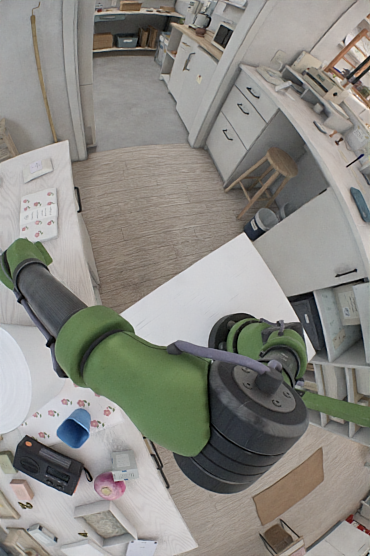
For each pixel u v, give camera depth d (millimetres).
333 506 1630
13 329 296
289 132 972
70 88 674
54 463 368
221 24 587
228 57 699
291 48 537
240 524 1313
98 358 118
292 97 765
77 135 1064
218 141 1368
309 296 1351
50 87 608
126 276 1334
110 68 1523
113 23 1068
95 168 1354
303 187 1391
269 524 1381
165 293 561
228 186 1593
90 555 354
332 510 1624
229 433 92
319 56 535
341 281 873
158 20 1183
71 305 153
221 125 1246
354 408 321
